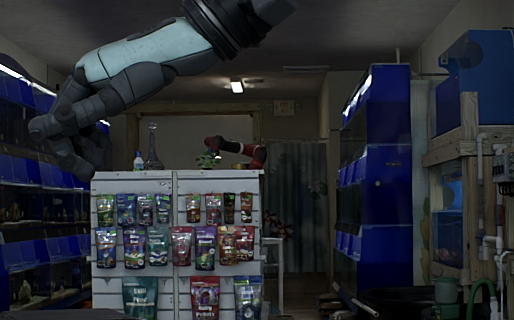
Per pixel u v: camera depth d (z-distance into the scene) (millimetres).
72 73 749
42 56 10589
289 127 14986
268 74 12356
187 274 4584
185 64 735
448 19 8559
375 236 7165
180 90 13860
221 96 14659
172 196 4616
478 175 5461
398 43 10094
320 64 11547
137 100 728
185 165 12680
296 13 8520
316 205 12122
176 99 14962
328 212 12072
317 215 12118
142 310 4522
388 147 7196
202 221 4595
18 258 7449
